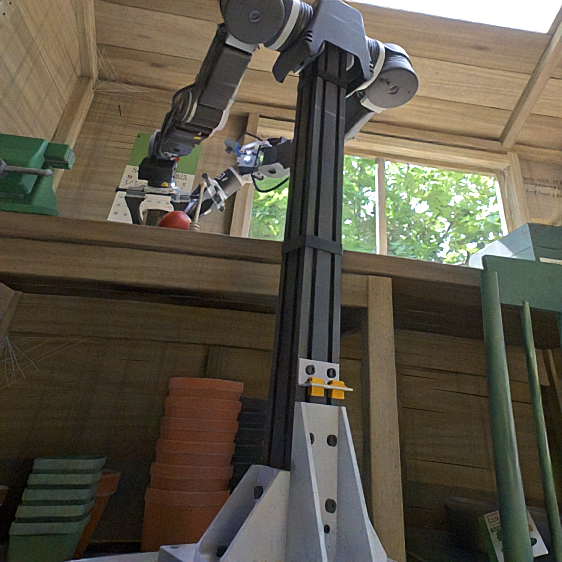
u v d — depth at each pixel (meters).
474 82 1.639
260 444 0.973
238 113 1.639
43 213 0.812
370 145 1.658
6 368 1.185
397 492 0.717
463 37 1.551
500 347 0.748
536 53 1.585
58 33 1.352
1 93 1.113
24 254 0.796
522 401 1.342
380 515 0.701
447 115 1.710
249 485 0.532
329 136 0.740
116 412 1.172
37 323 1.184
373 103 0.923
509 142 1.725
